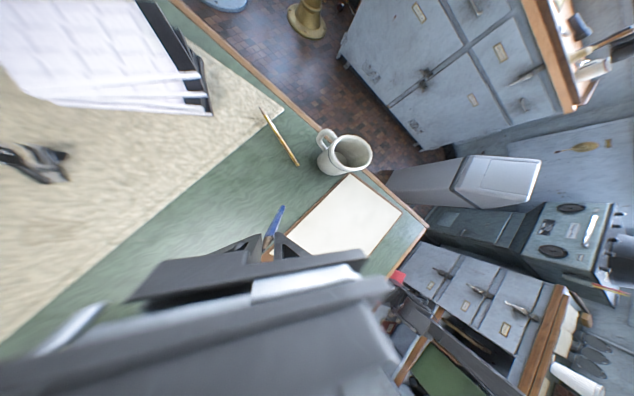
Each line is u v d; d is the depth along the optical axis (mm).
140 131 213
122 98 185
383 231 373
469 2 672
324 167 288
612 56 727
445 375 842
